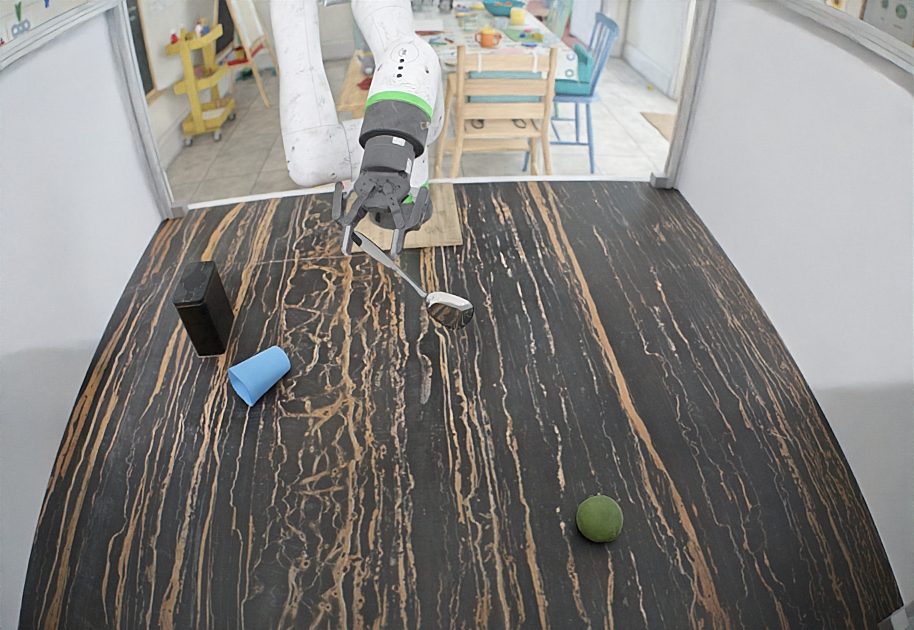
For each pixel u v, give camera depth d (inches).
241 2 126.01
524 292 41.06
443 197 50.19
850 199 27.69
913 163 21.02
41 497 25.35
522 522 27.51
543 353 36.53
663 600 23.71
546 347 36.94
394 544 26.43
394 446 31.00
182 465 29.04
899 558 21.95
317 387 34.06
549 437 31.58
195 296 32.16
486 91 69.10
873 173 24.89
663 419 32.41
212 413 32.11
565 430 31.94
